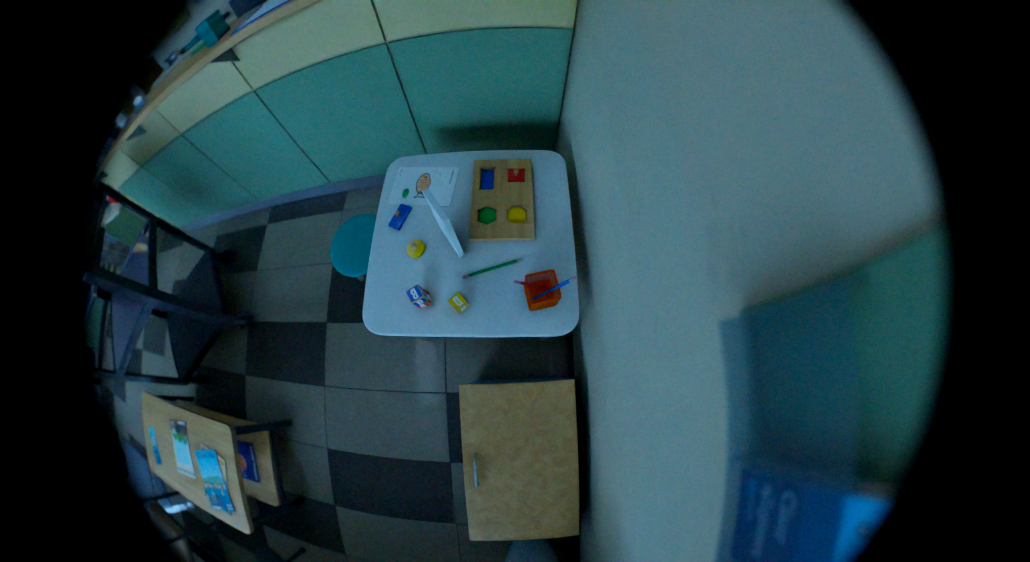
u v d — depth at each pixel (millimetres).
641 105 394
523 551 804
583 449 909
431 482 1032
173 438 609
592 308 806
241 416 1053
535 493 751
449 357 1185
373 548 911
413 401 1130
